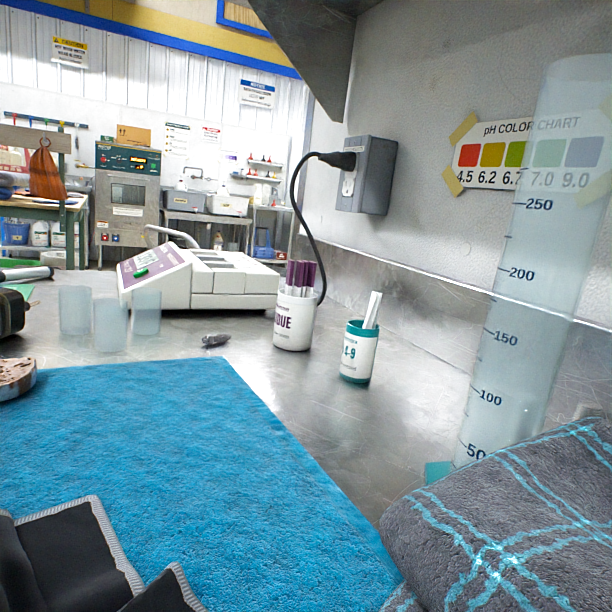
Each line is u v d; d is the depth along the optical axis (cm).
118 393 34.5
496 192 49.1
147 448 27.9
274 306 64.4
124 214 462.6
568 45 41.5
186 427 30.9
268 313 64.6
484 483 19.3
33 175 186.9
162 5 485.0
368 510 25.3
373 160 63.9
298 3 70.5
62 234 461.9
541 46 44.1
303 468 27.9
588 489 20.2
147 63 494.7
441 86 57.1
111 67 482.6
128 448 27.6
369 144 62.8
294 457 28.9
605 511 19.1
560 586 13.6
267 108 564.7
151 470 25.8
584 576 13.9
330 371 45.5
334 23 73.8
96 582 17.8
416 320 57.8
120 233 468.3
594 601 13.0
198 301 59.3
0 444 26.4
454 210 55.0
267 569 20.0
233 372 41.2
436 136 58.0
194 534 21.4
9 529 19.4
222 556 20.4
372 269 67.2
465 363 50.0
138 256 70.9
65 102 472.0
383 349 54.7
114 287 68.5
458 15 54.4
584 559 14.8
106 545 20.0
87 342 45.0
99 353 42.7
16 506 21.8
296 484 26.2
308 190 93.9
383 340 58.4
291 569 20.1
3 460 25.0
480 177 50.7
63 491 23.2
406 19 63.7
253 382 40.6
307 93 583.5
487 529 16.1
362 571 20.5
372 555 21.5
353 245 77.1
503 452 21.6
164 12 487.7
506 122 47.4
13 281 64.6
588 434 22.9
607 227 38.3
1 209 196.7
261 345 50.7
